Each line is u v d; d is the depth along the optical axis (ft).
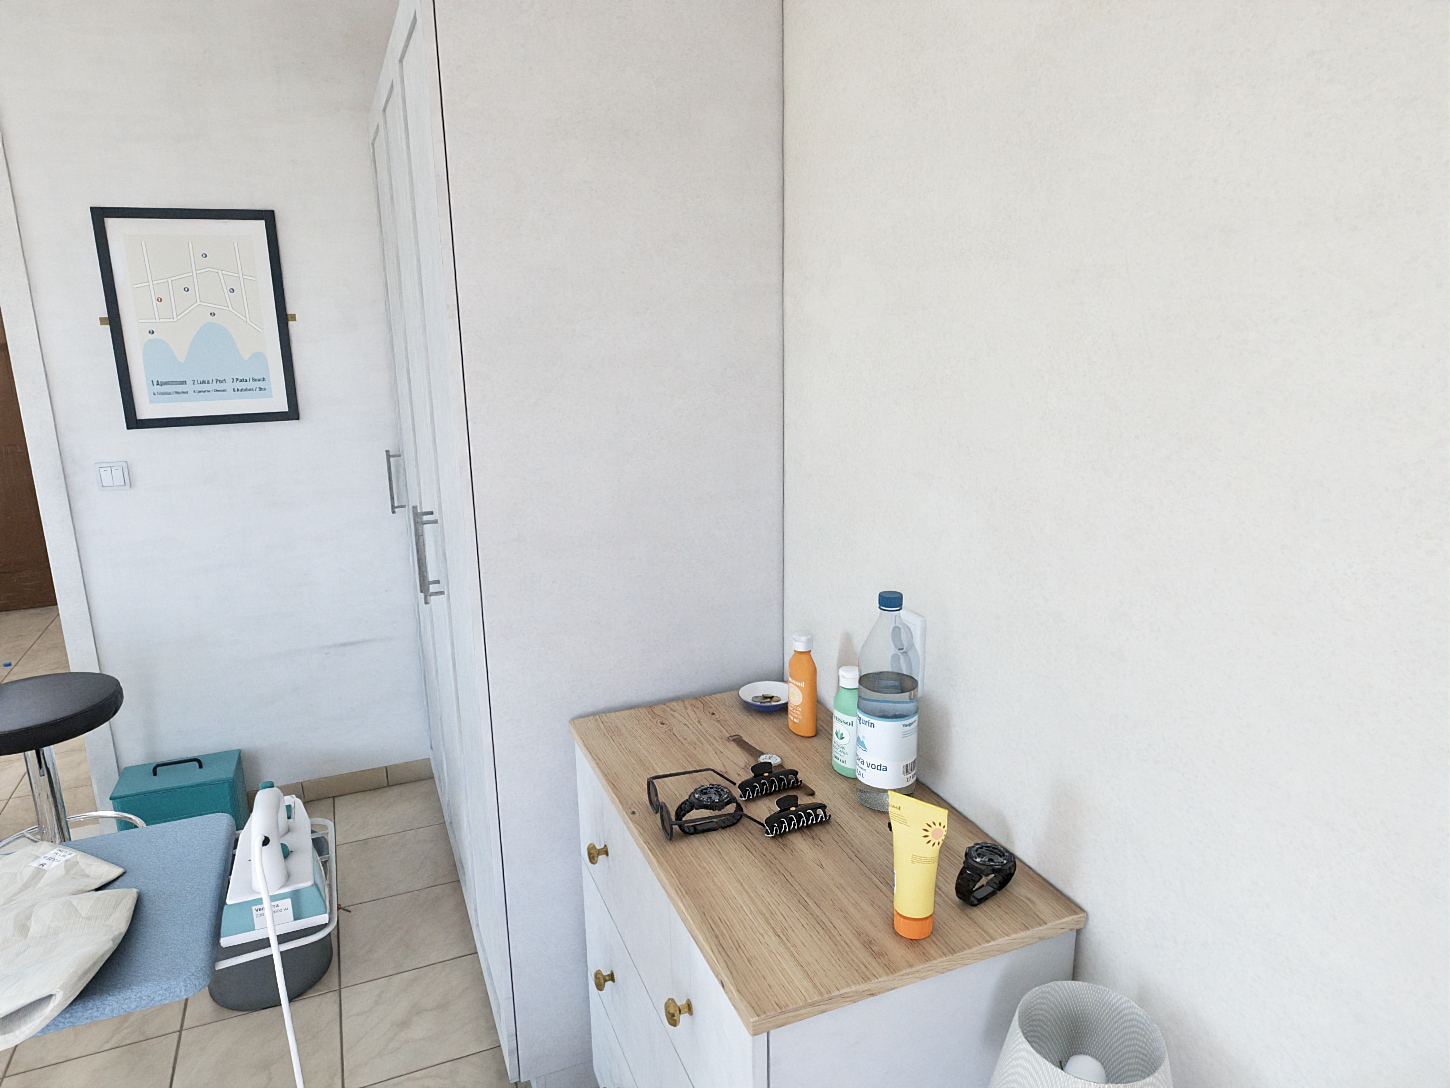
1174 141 3.036
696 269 5.440
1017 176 3.719
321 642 9.935
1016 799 4.138
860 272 4.861
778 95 5.405
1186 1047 3.392
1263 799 2.990
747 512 5.901
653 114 5.160
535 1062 6.171
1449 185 2.321
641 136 5.161
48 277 8.373
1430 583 2.460
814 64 5.066
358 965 7.673
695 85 5.213
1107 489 3.458
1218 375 2.978
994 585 4.122
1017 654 4.028
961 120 3.996
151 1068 6.666
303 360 9.295
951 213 4.124
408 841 9.438
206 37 8.438
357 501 9.770
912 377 4.530
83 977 3.143
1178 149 3.025
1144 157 3.150
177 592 9.309
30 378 8.448
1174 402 3.143
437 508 6.583
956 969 3.613
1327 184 2.597
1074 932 3.826
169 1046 6.862
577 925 6.071
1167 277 3.116
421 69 4.864
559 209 5.078
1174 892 3.367
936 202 4.214
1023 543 3.917
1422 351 2.418
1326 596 2.725
